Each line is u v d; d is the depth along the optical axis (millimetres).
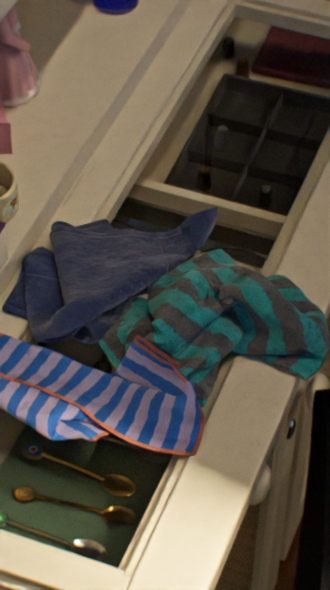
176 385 1242
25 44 1451
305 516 1530
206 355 1260
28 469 1361
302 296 1326
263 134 1685
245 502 1192
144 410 1239
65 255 1352
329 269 1380
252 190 1637
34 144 1455
